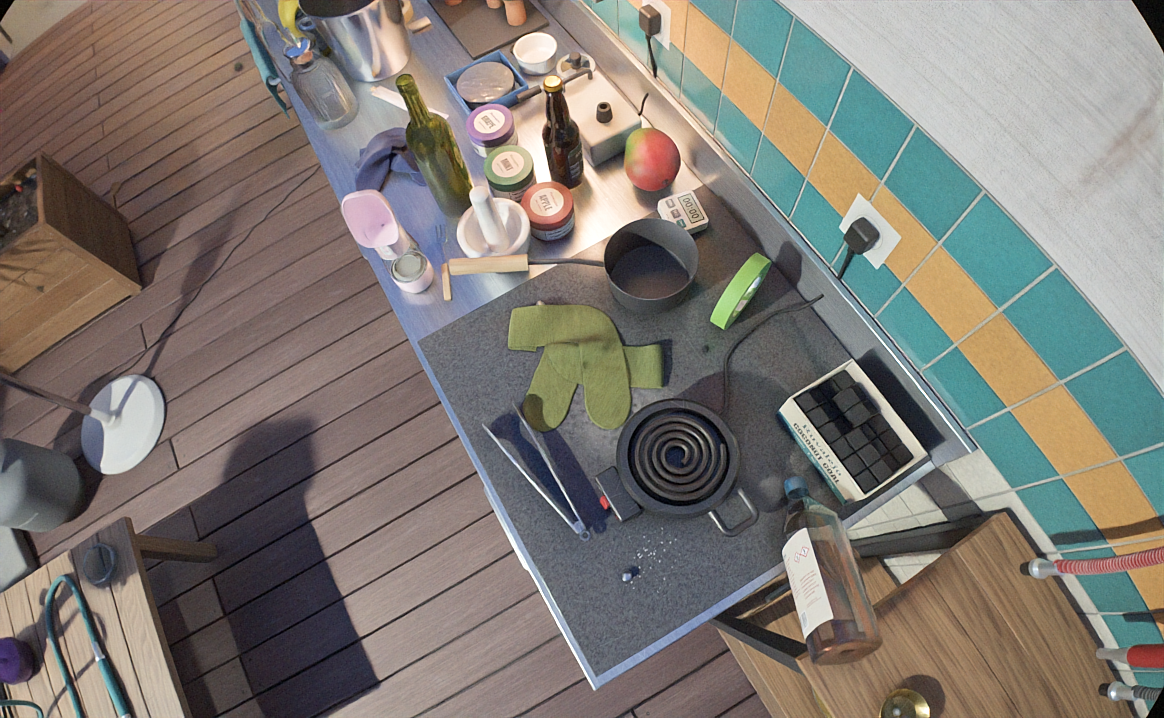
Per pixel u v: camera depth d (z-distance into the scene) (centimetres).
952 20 46.3
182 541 164.6
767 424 86.1
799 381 87.9
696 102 93.5
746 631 104.3
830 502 81.3
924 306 70.0
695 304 94.0
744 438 85.7
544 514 84.5
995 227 54.0
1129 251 42.1
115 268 202.5
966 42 46.3
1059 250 48.8
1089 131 40.3
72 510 182.6
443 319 98.8
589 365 91.2
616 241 92.1
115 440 191.7
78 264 190.5
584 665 78.0
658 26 89.3
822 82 65.3
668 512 76.2
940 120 53.8
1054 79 40.7
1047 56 40.2
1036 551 71.5
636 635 77.6
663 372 89.6
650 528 82.4
